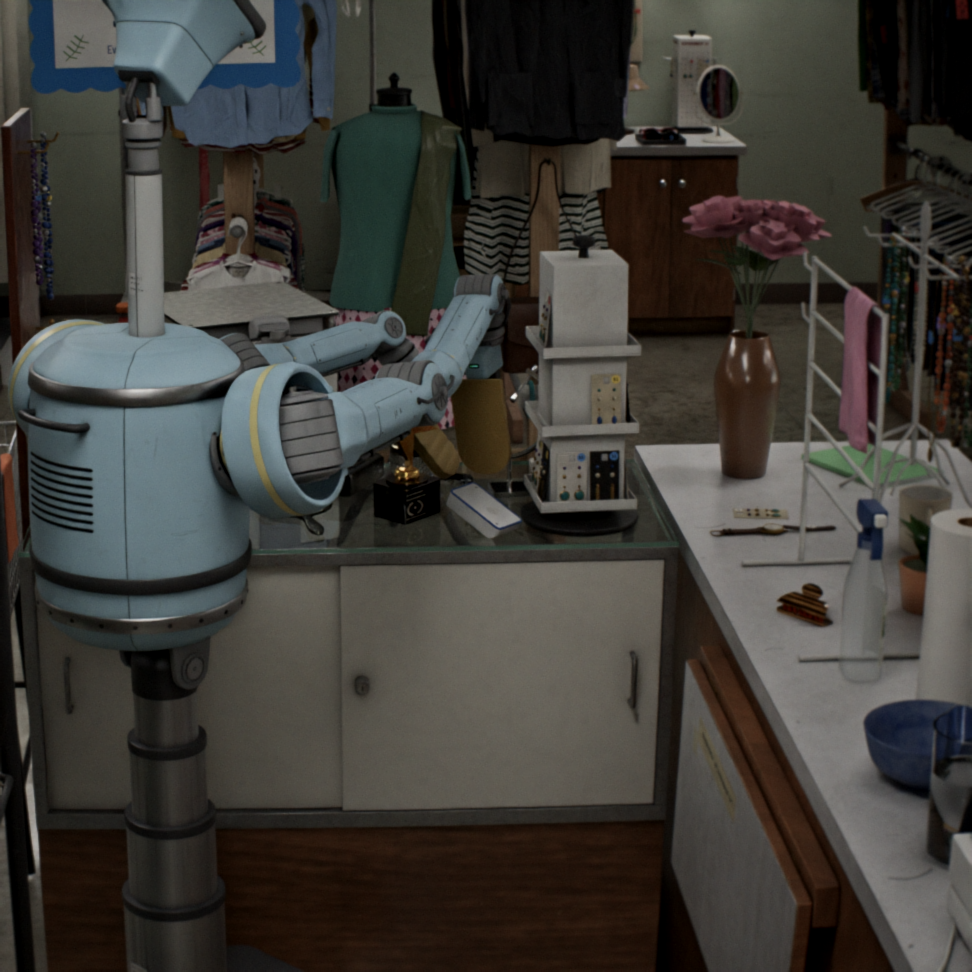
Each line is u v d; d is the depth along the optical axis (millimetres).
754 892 2782
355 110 9309
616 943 3700
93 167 9413
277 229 6661
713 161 8678
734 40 9169
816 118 9247
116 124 9359
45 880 3699
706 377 8193
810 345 3251
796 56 9177
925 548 3069
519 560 3500
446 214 5884
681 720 3707
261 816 3638
